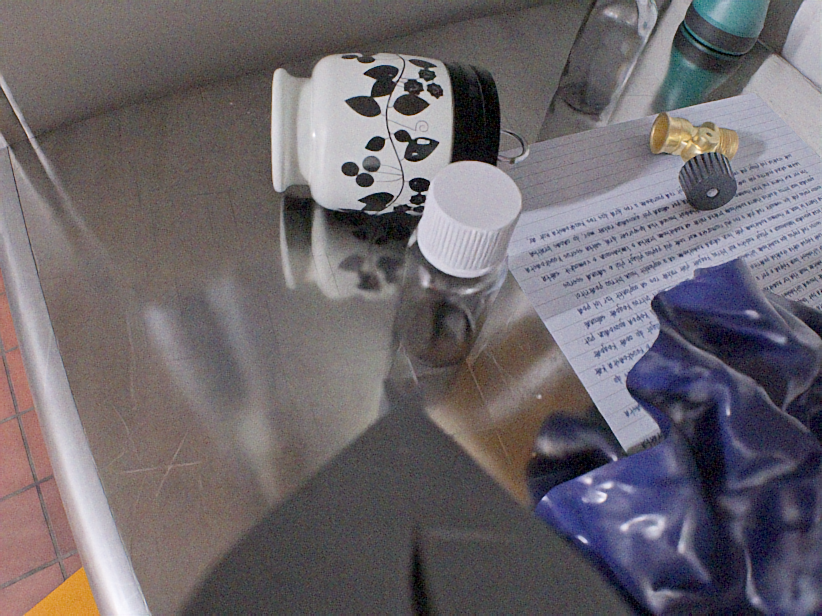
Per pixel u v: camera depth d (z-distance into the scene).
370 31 0.369
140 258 0.248
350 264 0.261
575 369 0.247
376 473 0.072
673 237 0.298
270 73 0.325
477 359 0.244
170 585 0.182
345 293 0.253
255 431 0.215
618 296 0.272
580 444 0.230
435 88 0.224
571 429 0.233
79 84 0.288
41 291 0.233
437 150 0.226
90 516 0.191
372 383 0.232
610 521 0.178
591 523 0.183
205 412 0.216
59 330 0.225
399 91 0.219
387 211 0.249
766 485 0.171
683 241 0.297
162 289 0.241
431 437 0.084
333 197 0.237
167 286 0.242
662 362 0.177
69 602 0.892
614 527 0.178
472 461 0.078
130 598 0.179
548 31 0.389
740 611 0.169
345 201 0.240
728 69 0.401
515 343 0.251
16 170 0.265
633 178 0.318
